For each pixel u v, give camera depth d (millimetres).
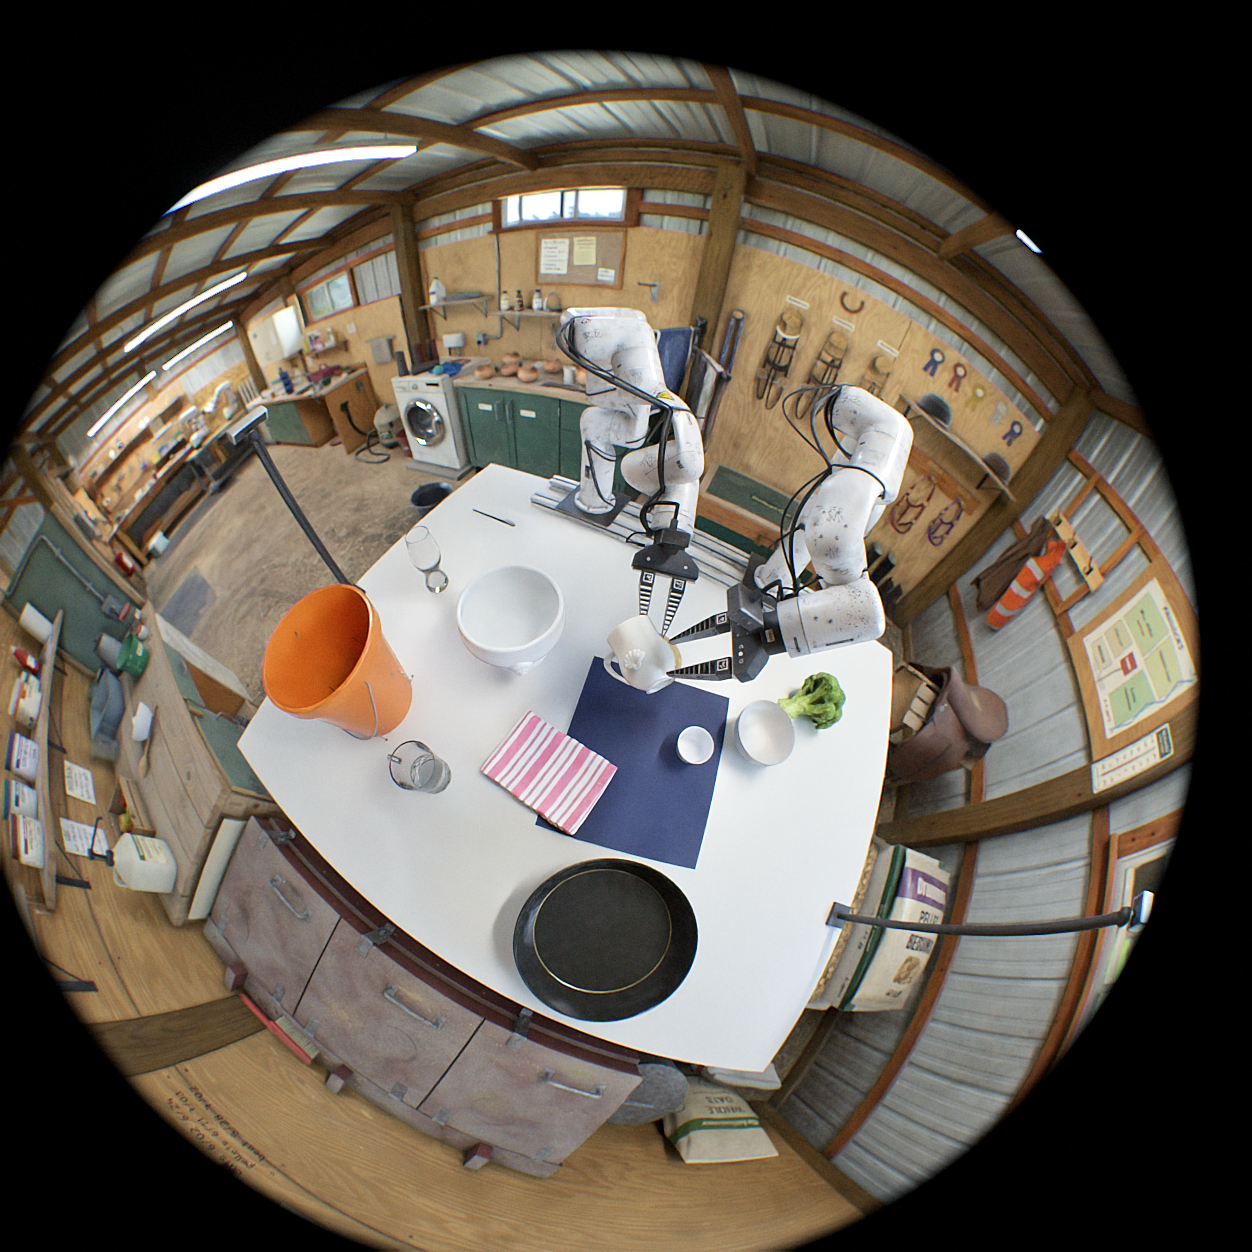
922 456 1169
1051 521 534
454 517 1019
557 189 674
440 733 715
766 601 866
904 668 1097
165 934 276
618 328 388
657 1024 453
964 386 652
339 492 2495
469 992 614
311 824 592
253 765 628
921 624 1873
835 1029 823
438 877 581
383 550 2141
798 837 639
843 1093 417
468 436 2197
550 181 616
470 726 727
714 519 1838
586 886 591
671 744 728
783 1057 839
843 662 851
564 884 591
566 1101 401
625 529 960
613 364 443
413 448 2463
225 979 348
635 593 906
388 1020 474
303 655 579
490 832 632
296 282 1268
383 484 2516
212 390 2118
